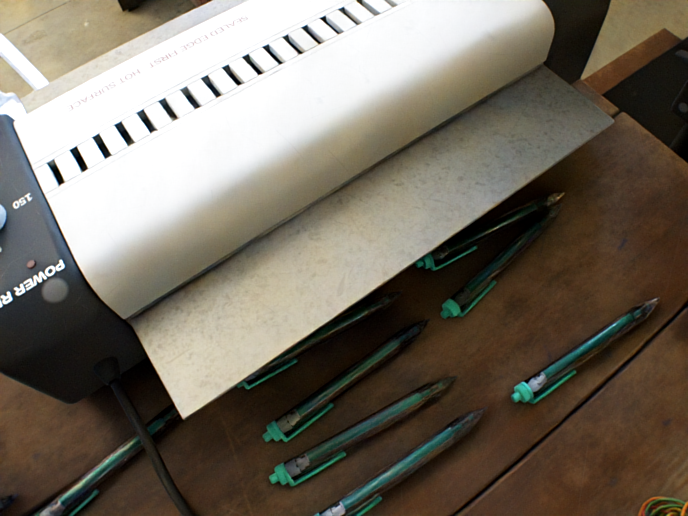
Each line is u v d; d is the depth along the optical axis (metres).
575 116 0.361
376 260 0.314
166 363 0.289
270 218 0.318
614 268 0.371
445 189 0.336
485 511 0.300
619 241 0.382
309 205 0.336
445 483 0.309
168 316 0.303
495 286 0.369
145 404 0.340
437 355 0.348
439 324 0.358
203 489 0.313
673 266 0.370
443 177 0.341
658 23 0.858
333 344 0.355
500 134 0.356
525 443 0.318
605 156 0.420
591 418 0.322
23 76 0.918
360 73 0.326
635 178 0.408
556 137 0.353
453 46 0.335
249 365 0.287
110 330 0.296
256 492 0.312
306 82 0.324
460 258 0.381
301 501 0.308
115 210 0.285
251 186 0.295
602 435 0.317
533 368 0.340
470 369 0.342
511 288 0.368
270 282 0.310
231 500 0.310
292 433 0.327
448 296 0.368
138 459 0.323
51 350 0.275
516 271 0.374
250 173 0.295
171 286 0.306
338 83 0.322
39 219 0.280
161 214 0.282
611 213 0.393
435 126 0.358
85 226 0.281
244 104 0.318
